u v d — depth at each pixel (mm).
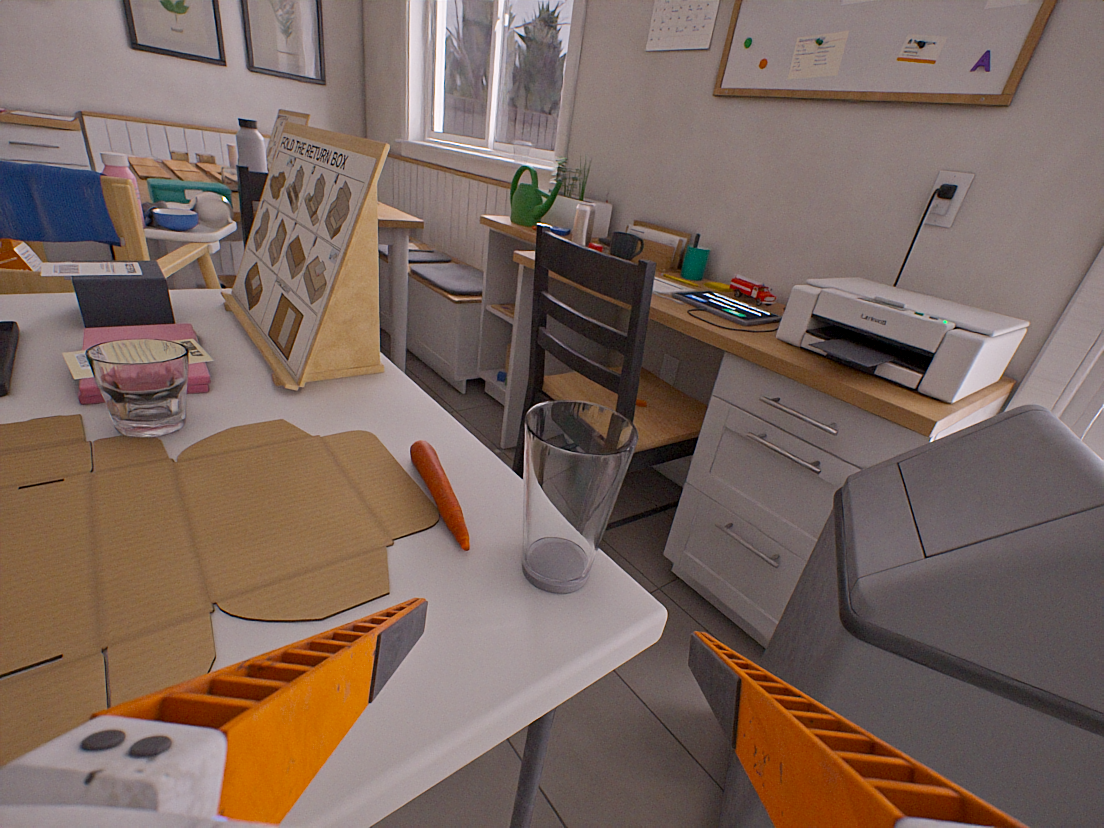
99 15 2731
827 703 702
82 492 473
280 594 405
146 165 2275
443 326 2434
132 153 3021
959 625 591
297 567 431
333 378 755
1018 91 1112
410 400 730
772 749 108
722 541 1345
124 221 1019
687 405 1587
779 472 1183
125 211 1012
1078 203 1075
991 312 1121
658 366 2027
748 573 1301
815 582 873
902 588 611
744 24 1521
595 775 1043
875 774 88
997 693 598
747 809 848
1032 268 1148
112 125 2919
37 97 2726
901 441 969
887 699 663
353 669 117
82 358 650
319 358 732
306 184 786
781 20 1441
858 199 1385
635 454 1342
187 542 438
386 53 3252
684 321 1262
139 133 2999
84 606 372
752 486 1245
